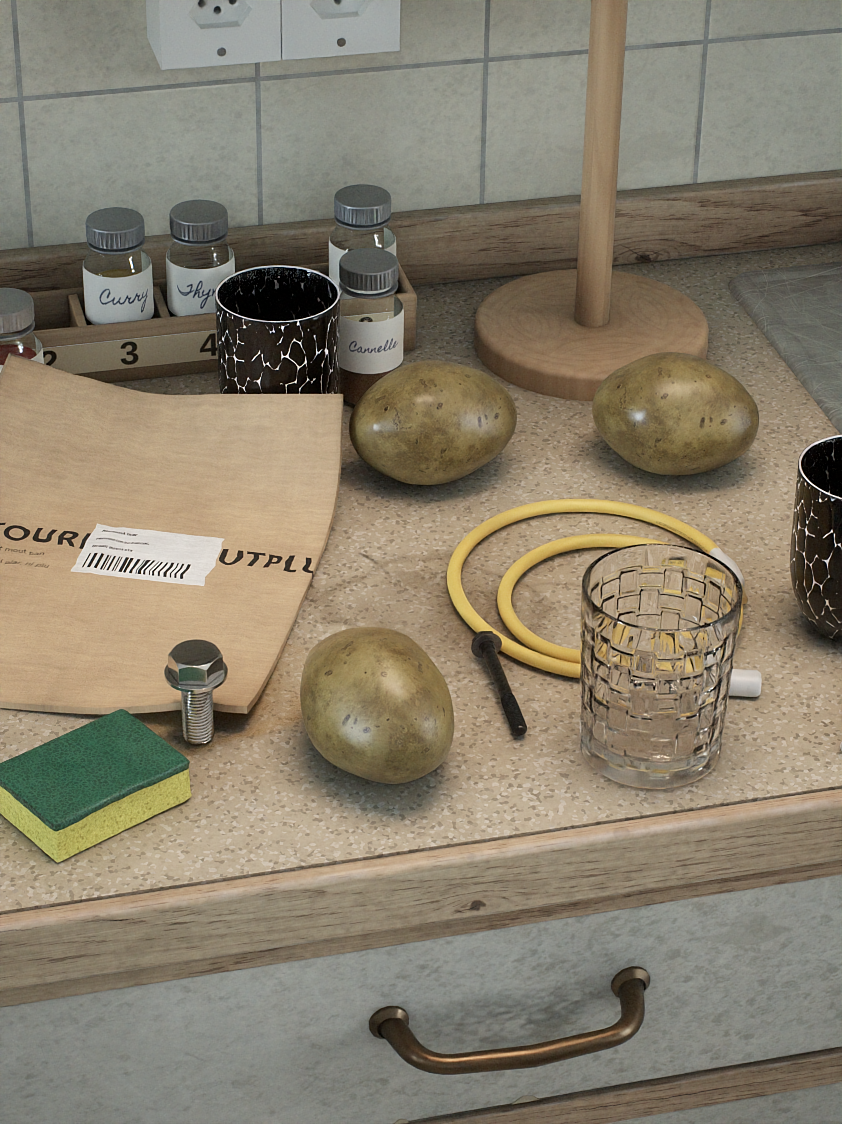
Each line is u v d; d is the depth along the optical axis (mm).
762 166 1795
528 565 1462
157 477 1524
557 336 1665
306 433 1513
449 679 1380
